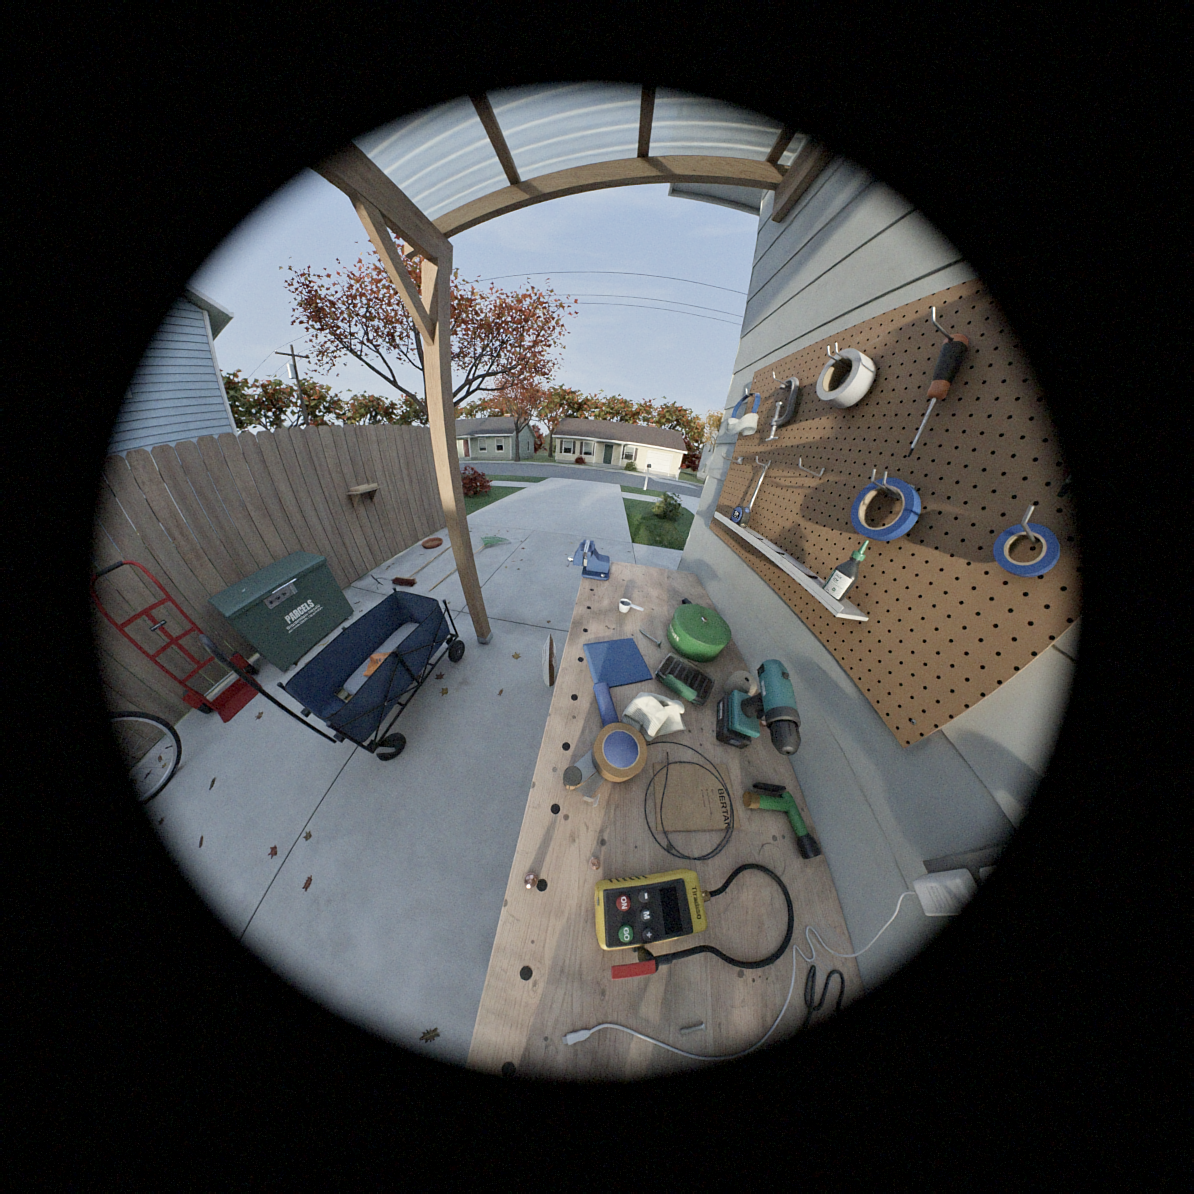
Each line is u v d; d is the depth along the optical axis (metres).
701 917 0.150
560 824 0.289
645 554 3.435
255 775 0.519
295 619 1.145
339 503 1.763
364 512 2.100
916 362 0.135
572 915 0.178
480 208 0.338
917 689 0.164
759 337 0.557
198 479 0.550
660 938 0.133
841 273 0.197
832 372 0.277
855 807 0.198
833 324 0.273
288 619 1.089
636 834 0.279
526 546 3.293
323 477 1.522
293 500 1.288
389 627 1.264
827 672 0.346
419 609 1.367
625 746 0.369
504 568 2.693
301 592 1.187
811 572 0.404
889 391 0.194
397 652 0.908
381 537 2.419
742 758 0.384
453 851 0.621
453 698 1.261
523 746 1.087
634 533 4.186
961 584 0.127
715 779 0.350
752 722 0.381
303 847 0.410
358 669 0.991
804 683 0.397
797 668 0.427
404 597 1.316
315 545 1.581
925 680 0.157
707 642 0.579
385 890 0.421
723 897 0.185
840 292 0.221
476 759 0.987
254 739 0.645
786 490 0.500
